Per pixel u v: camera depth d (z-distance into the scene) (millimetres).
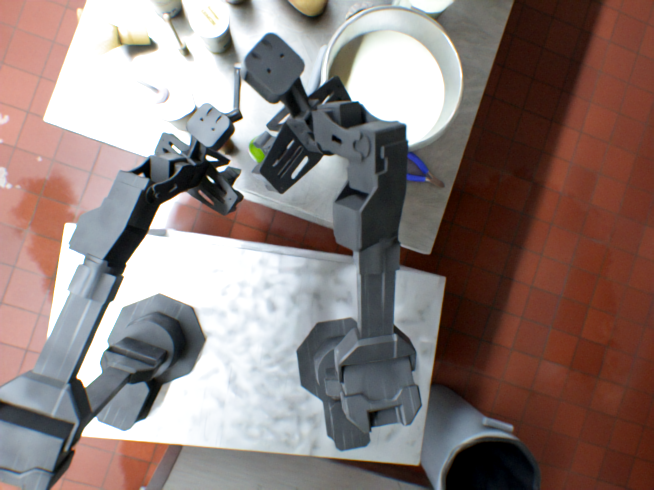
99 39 623
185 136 691
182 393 836
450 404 1412
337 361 442
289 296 860
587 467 1707
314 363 836
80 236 416
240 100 701
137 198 411
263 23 705
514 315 1670
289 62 331
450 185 743
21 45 1462
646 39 1734
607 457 1717
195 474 1164
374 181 323
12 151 1459
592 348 1708
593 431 1709
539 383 1682
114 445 1499
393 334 434
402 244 734
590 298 1707
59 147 1476
